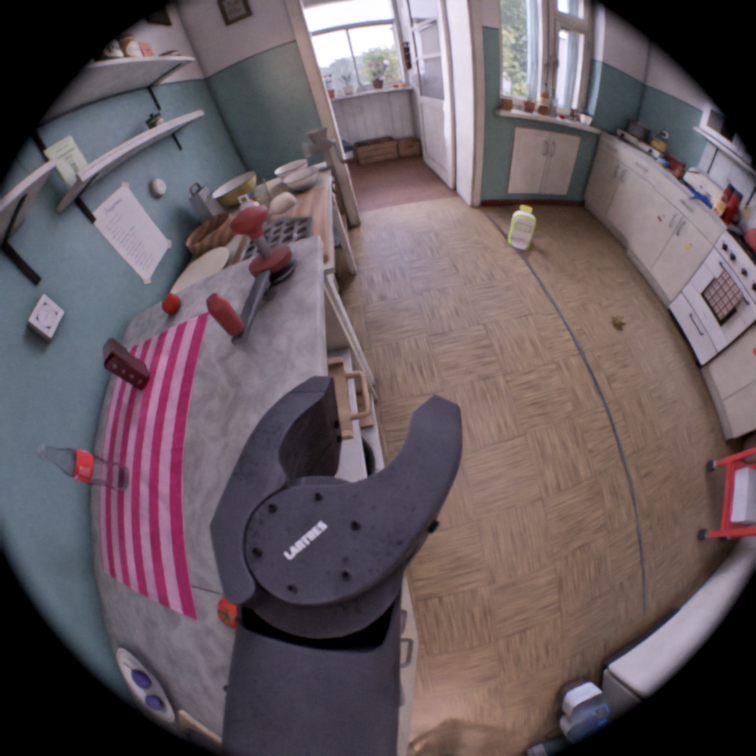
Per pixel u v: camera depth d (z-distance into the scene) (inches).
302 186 31.23
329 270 22.41
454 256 61.48
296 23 18.47
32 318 6.77
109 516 9.51
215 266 24.66
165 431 11.99
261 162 49.71
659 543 22.62
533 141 49.35
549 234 62.29
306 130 45.12
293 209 28.48
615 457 33.76
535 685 15.77
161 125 14.46
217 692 4.09
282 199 27.35
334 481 3.92
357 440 25.46
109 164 9.99
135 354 16.07
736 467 15.63
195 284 18.43
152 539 8.84
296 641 2.02
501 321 50.64
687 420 31.23
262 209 12.37
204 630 6.36
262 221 12.61
